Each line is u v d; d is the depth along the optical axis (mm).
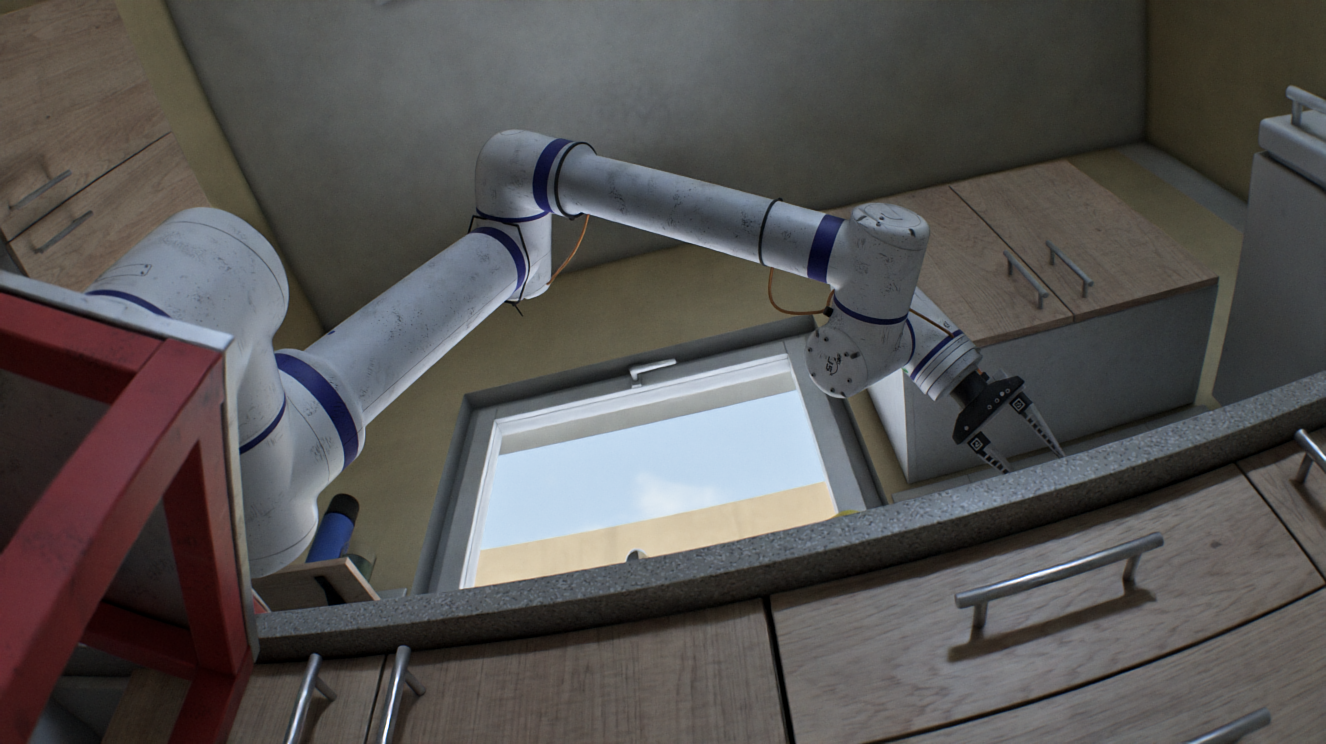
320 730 554
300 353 747
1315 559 422
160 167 1465
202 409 334
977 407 947
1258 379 1078
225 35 2007
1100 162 2222
